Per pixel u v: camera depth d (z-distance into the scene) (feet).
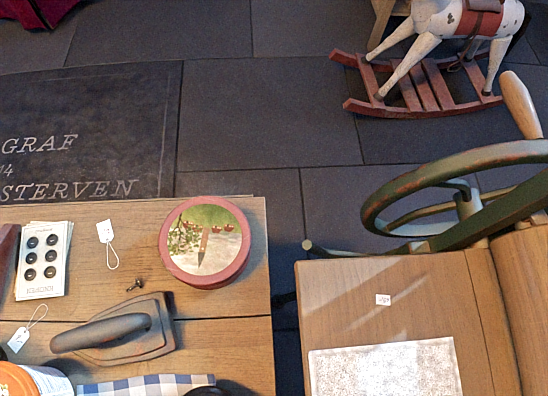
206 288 1.523
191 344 1.481
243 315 1.542
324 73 5.436
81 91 5.131
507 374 1.181
